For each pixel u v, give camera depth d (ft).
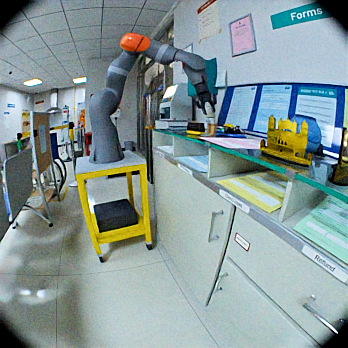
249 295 1.203
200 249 2.089
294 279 0.778
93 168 2.824
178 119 5.020
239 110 3.181
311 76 1.635
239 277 1.362
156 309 2.380
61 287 2.428
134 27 7.090
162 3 4.755
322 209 1.006
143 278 3.119
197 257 2.191
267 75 2.484
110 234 3.433
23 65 7.321
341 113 1.261
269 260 1.029
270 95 2.461
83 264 3.244
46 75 11.798
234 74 3.311
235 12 2.458
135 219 3.800
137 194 7.041
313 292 0.600
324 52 1.220
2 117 9.873
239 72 3.147
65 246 3.697
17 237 3.432
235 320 1.358
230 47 3.117
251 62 2.730
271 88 2.433
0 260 2.335
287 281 0.833
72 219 4.968
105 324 1.898
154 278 3.139
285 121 1.040
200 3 3.400
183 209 2.456
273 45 2.058
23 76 9.388
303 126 0.912
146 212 3.622
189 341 1.713
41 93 17.968
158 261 3.643
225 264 1.583
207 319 2.135
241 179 1.724
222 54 3.457
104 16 5.223
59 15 3.825
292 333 0.631
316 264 0.637
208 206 1.823
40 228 4.170
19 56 5.751
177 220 2.730
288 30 1.600
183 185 2.361
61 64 10.408
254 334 1.027
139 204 6.250
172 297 2.670
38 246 3.397
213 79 3.874
